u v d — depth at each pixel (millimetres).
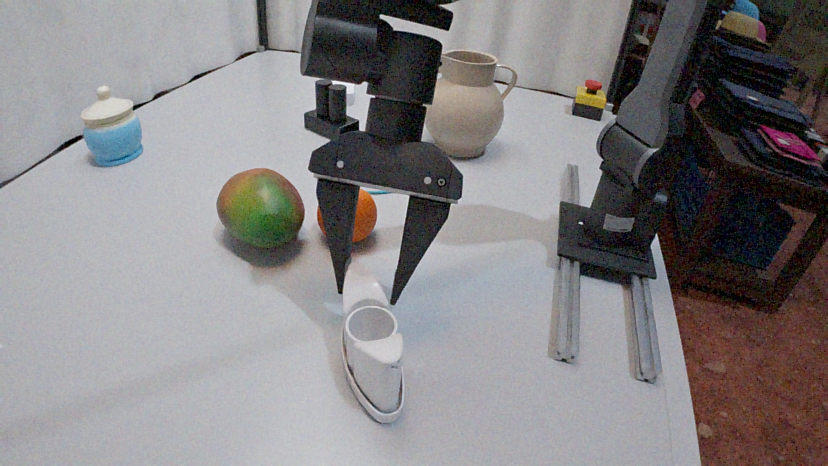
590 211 553
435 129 734
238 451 336
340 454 344
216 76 1047
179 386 376
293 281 498
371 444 354
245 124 822
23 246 499
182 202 603
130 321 427
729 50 1533
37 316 414
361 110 910
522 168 759
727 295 1621
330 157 361
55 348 386
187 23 965
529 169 758
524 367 428
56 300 436
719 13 378
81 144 732
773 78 1563
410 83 332
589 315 491
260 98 935
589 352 448
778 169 1230
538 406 393
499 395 401
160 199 606
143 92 888
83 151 711
